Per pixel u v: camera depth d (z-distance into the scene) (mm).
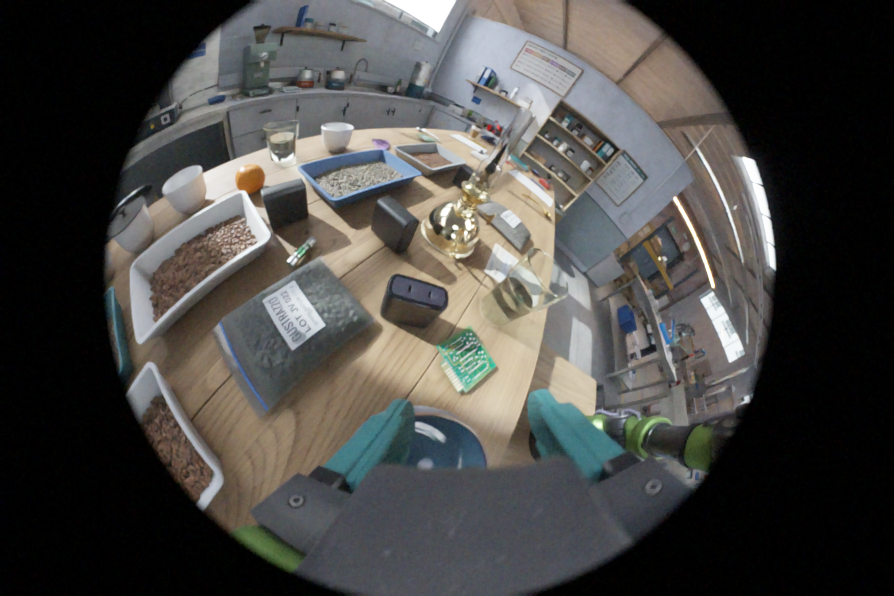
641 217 1795
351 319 188
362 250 263
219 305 133
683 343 3163
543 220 658
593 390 505
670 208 3278
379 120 1605
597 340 1997
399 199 364
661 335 1212
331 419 138
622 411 220
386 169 395
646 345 3048
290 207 208
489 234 421
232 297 147
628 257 3467
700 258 2989
